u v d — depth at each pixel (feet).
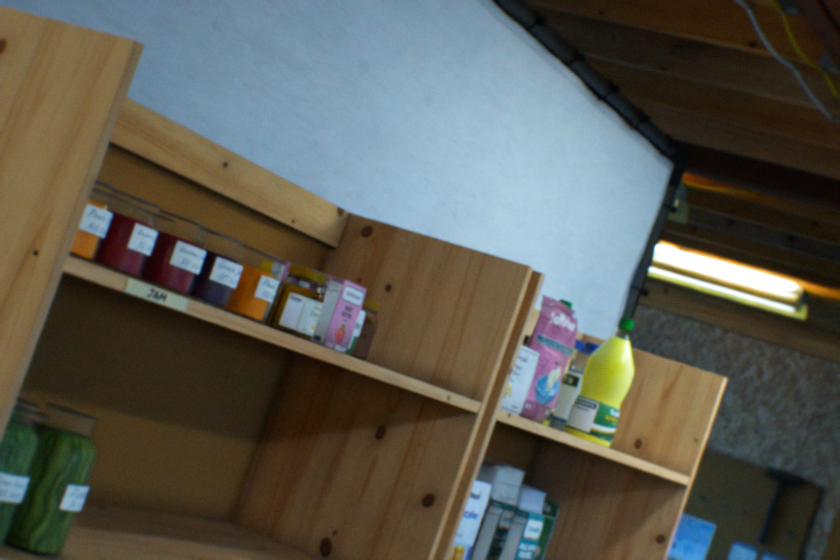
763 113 16.715
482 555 11.104
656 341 33.091
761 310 32.329
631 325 12.029
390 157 11.418
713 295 32.791
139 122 8.325
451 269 9.863
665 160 15.631
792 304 26.880
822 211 20.515
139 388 9.012
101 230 6.502
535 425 10.354
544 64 12.969
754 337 32.281
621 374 11.887
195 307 7.016
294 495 10.004
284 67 10.088
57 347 8.352
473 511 10.257
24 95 6.407
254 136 10.025
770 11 13.914
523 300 9.842
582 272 14.833
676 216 21.695
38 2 8.266
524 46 12.584
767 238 23.707
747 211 22.488
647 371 13.525
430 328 9.844
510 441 13.311
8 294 6.249
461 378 9.696
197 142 8.764
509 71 12.531
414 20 11.188
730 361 32.383
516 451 13.463
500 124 12.650
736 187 21.031
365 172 11.203
